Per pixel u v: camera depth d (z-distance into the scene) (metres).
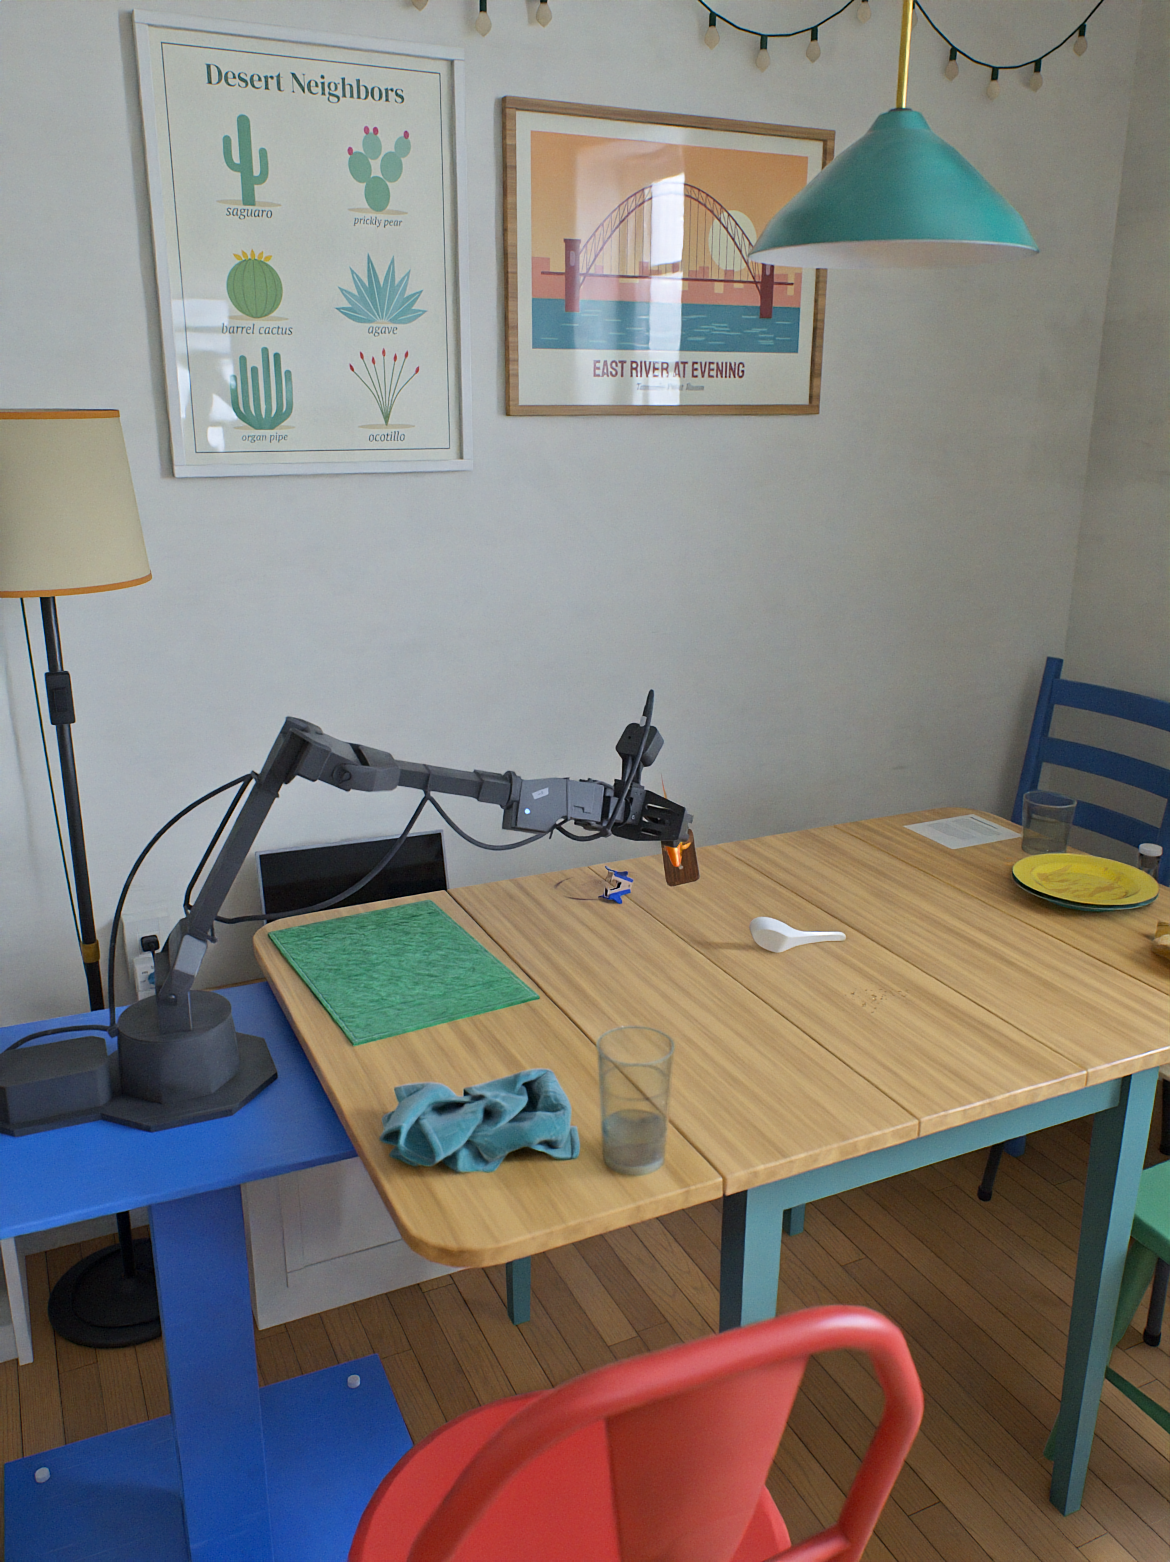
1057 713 2.975
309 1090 1.432
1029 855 2.051
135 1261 2.192
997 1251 2.263
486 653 2.312
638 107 2.158
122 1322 2.054
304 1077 1.458
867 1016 1.521
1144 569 2.702
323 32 1.901
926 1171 2.493
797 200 1.305
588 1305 2.125
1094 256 2.659
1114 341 2.699
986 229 1.230
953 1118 1.328
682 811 1.561
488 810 2.401
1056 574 2.856
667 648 2.473
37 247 1.837
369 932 1.740
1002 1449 1.841
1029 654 2.887
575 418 2.262
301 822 2.248
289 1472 1.781
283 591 2.123
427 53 1.972
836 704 2.689
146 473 1.982
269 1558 1.631
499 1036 1.471
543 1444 0.764
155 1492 1.747
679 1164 1.231
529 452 2.243
